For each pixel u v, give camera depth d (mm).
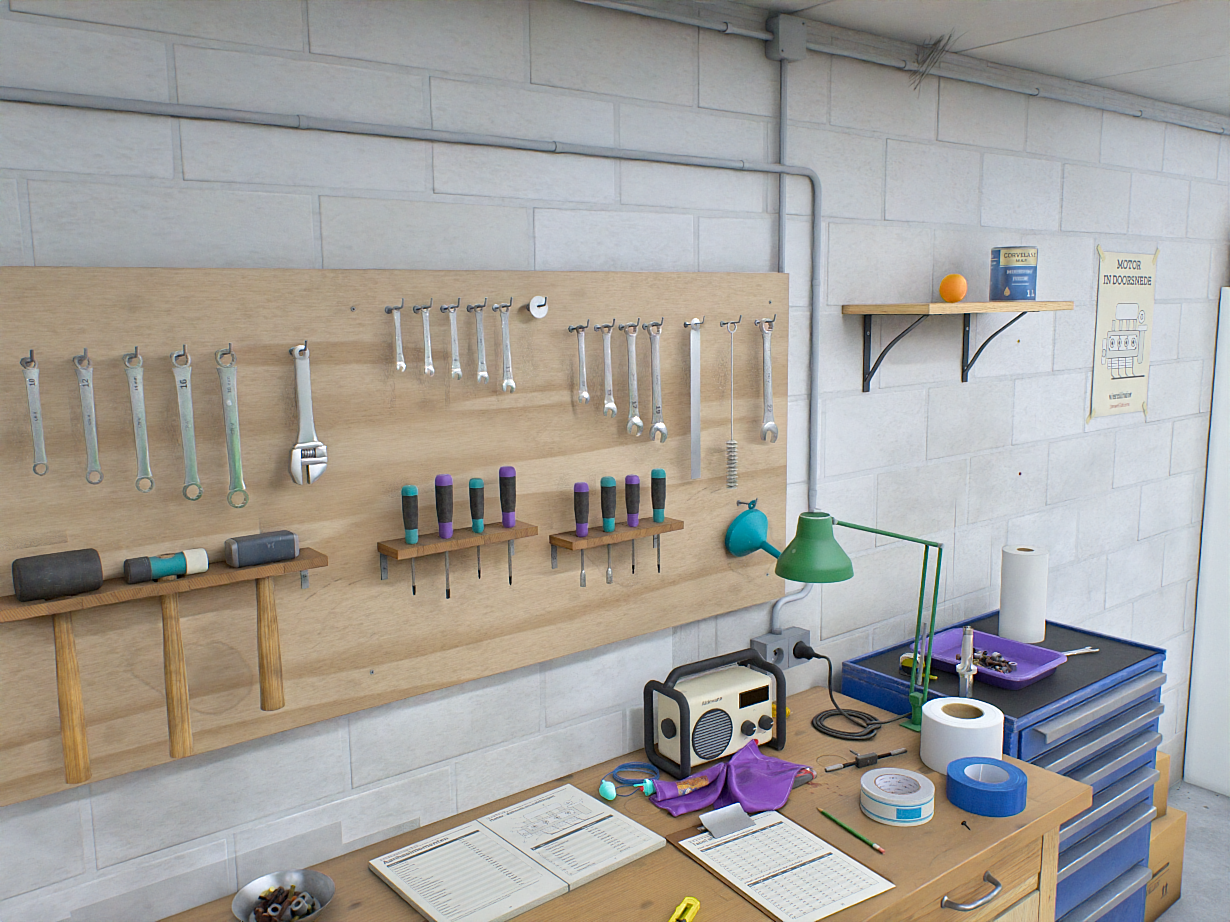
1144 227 3234
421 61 1680
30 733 1399
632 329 1963
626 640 2099
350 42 1604
